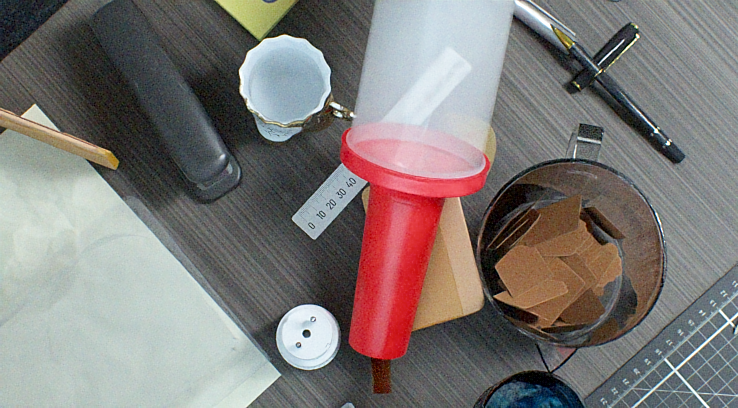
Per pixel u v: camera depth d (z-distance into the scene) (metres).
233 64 1.440
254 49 1.364
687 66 1.440
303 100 1.425
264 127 1.407
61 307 1.420
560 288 1.362
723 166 1.431
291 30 1.443
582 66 1.424
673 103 1.437
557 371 1.415
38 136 1.401
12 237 1.426
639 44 1.441
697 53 1.441
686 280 1.422
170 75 1.383
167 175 1.431
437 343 1.417
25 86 1.438
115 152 1.433
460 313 1.386
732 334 1.414
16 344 1.417
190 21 1.444
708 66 1.440
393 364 1.415
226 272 1.423
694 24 1.443
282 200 1.429
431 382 1.414
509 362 1.415
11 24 2.186
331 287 1.422
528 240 1.385
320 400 1.413
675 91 1.438
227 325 1.418
